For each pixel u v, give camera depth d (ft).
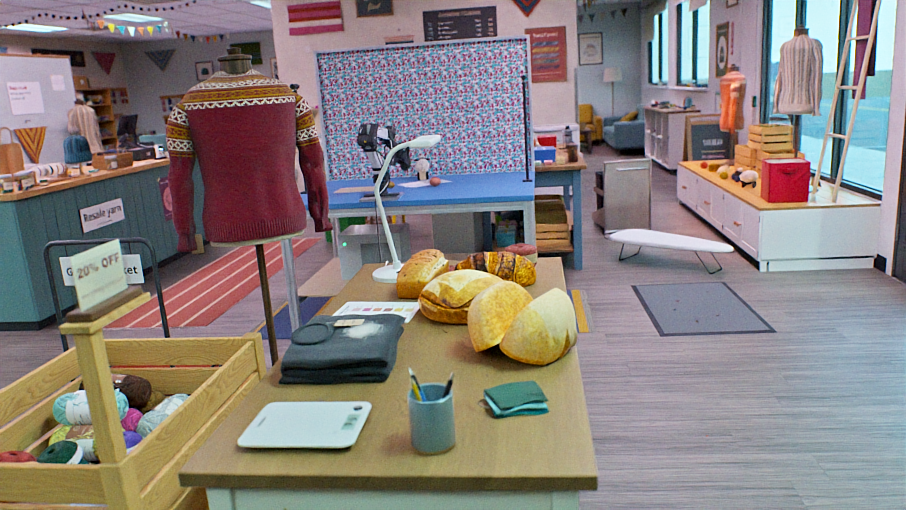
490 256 6.882
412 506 3.863
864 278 14.329
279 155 7.335
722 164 21.875
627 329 12.379
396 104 15.122
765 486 7.436
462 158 15.243
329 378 4.864
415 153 15.343
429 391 4.009
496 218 19.399
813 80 15.497
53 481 4.160
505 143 15.047
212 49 48.919
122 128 19.833
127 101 49.876
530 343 4.798
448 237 16.422
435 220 16.353
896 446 7.996
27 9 30.051
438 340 5.588
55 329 14.473
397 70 14.936
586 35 45.920
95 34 42.337
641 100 46.601
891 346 10.824
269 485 3.771
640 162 19.511
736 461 7.961
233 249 21.191
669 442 8.487
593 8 45.474
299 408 4.394
